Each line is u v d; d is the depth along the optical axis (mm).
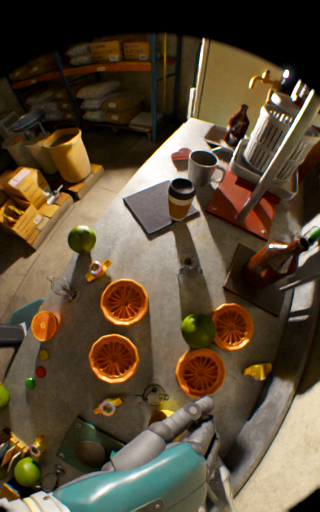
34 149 1156
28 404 333
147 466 78
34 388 344
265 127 222
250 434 270
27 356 364
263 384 329
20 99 1514
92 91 1345
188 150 500
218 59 385
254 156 288
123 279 382
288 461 164
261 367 311
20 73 1068
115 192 1542
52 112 1793
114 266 415
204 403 135
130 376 329
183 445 96
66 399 337
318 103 103
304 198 457
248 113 579
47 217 1502
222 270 403
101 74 1424
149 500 60
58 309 392
